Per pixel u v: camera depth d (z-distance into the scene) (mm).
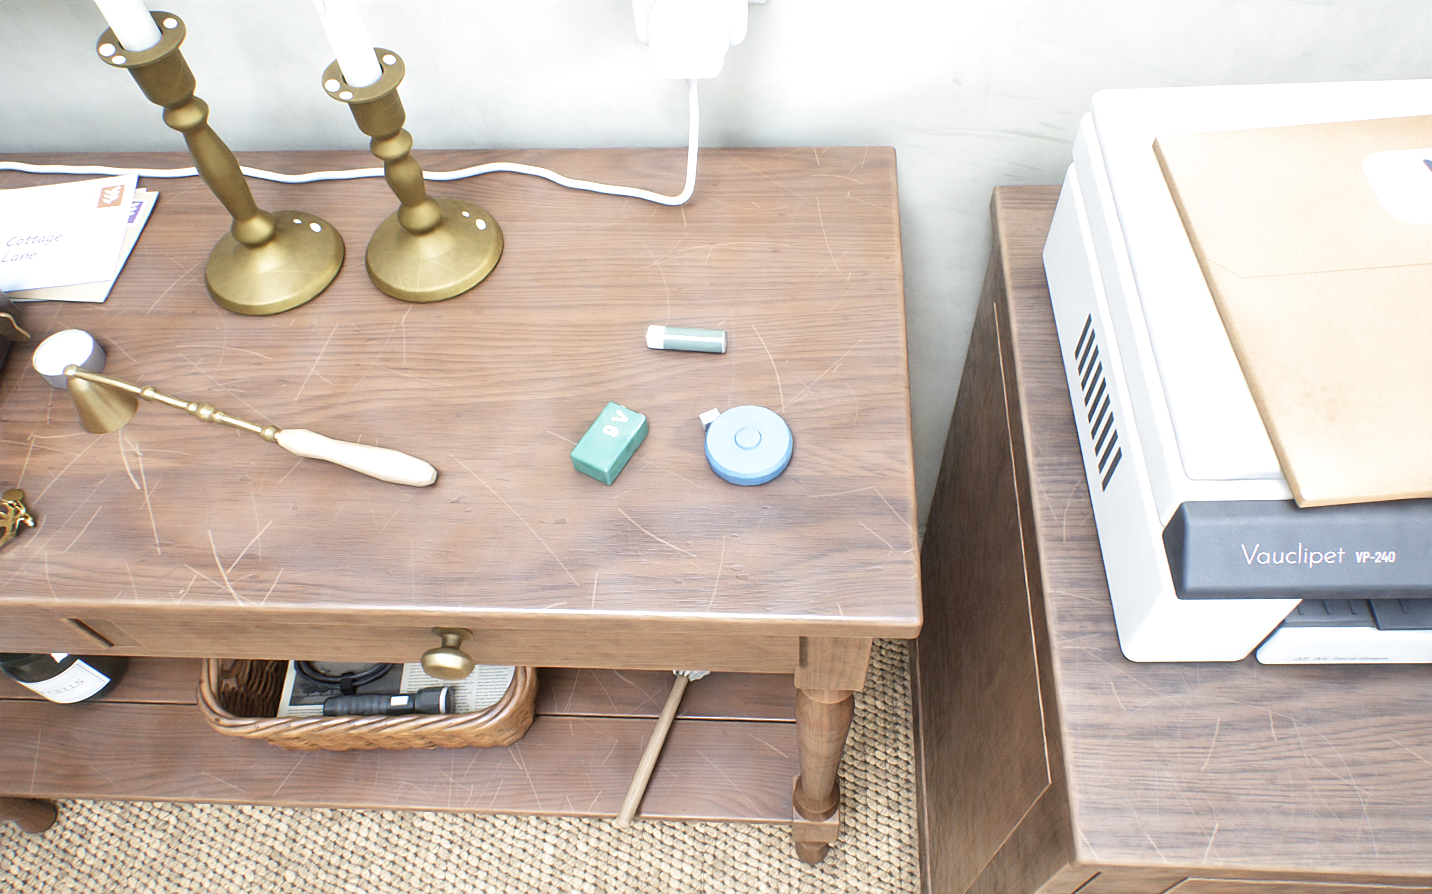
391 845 1306
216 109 805
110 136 833
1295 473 475
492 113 796
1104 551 618
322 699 1184
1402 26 698
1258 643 565
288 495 639
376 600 599
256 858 1306
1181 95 624
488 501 630
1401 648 558
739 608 584
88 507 642
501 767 1159
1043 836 660
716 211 748
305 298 717
